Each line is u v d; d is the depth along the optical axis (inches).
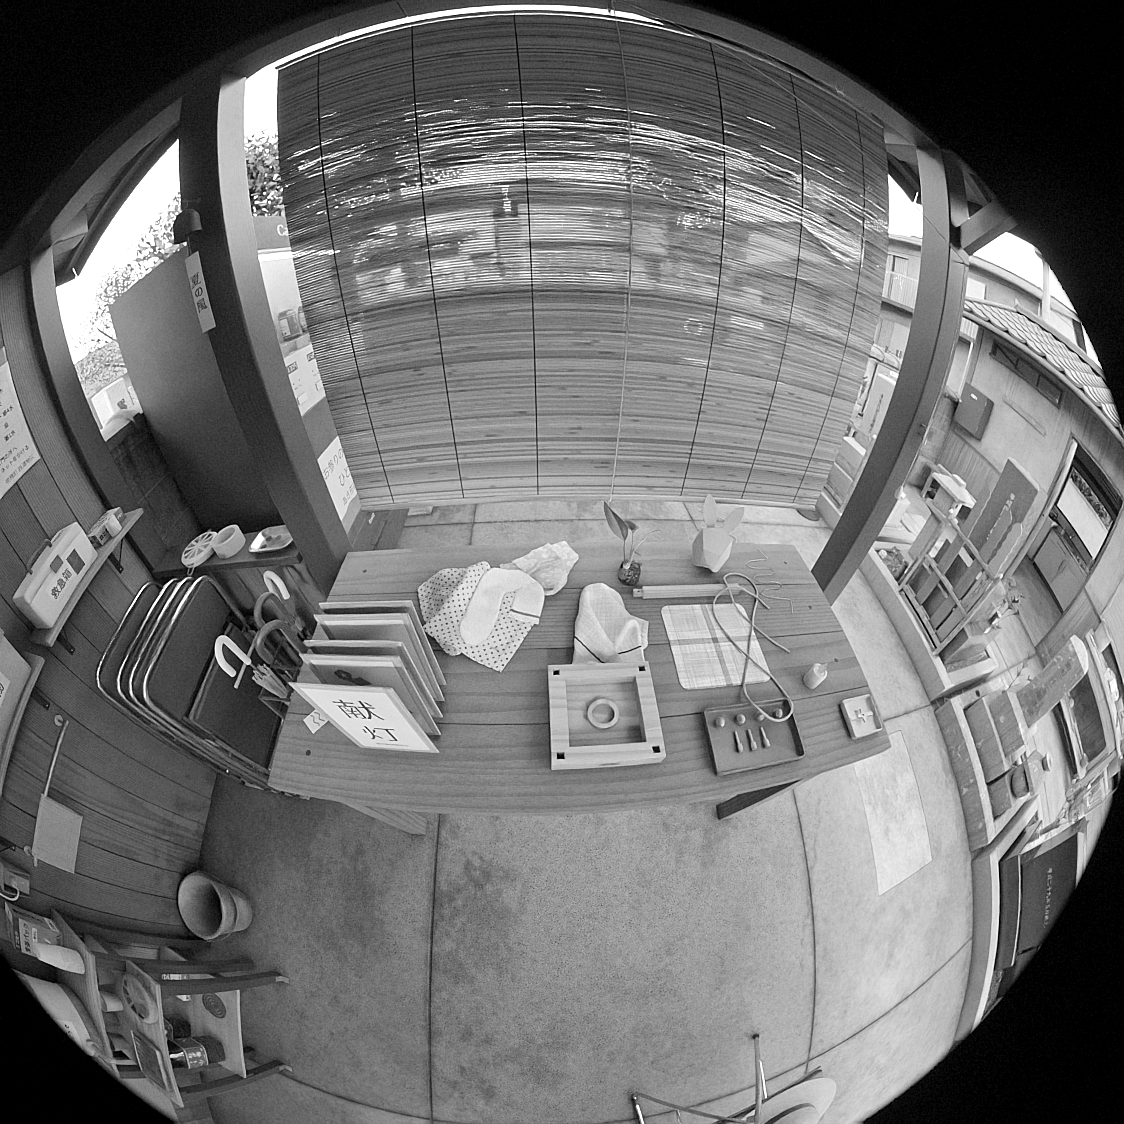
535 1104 17.26
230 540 36.09
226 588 43.33
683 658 28.62
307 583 42.67
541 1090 19.29
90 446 23.26
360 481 32.32
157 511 42.36
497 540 87.64
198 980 16.39
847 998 18.23
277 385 24.36
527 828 47.44
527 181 14.05
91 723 24.85
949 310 10.65
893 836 35.13
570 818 48.06
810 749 22.21
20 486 13.93
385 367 24.47
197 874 31.89
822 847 38.47
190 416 35.65
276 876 40.55
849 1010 16.15
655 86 6.22
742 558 35.97
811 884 35.03
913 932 20.66
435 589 34.23
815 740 22.60
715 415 26.80
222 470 42.99
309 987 28.92
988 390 52.24
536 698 27.28
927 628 52.90
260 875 40.18
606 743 24.28
